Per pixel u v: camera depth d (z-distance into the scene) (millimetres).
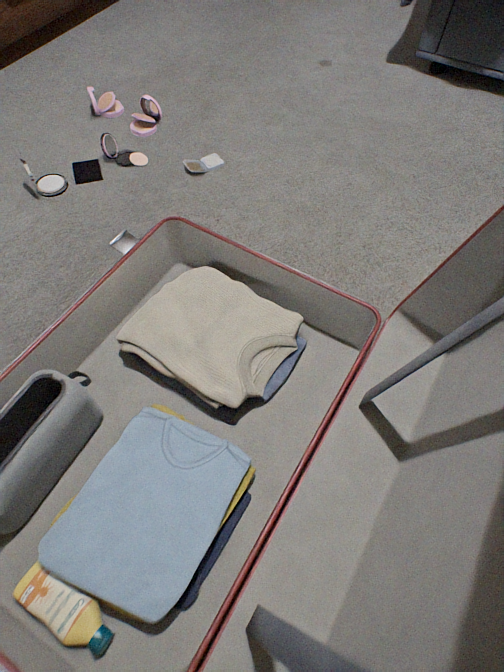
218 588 702
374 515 641
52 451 725
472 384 621
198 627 675
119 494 716
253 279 952
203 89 1461
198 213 1161
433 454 599
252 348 857
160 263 992
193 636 670
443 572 433
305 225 1142
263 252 1092
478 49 1369
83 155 1276
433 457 594
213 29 1664
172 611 686
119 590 647
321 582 591
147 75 1498
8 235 1109
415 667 394
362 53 1588
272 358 872
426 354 548
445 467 549
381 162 1277
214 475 734
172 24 1678
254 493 777
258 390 837
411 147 1314
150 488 723
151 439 770
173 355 835
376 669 441
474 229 1140
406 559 506
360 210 1173
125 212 1158
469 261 630
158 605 636
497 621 343
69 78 1479
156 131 1341
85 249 1089
